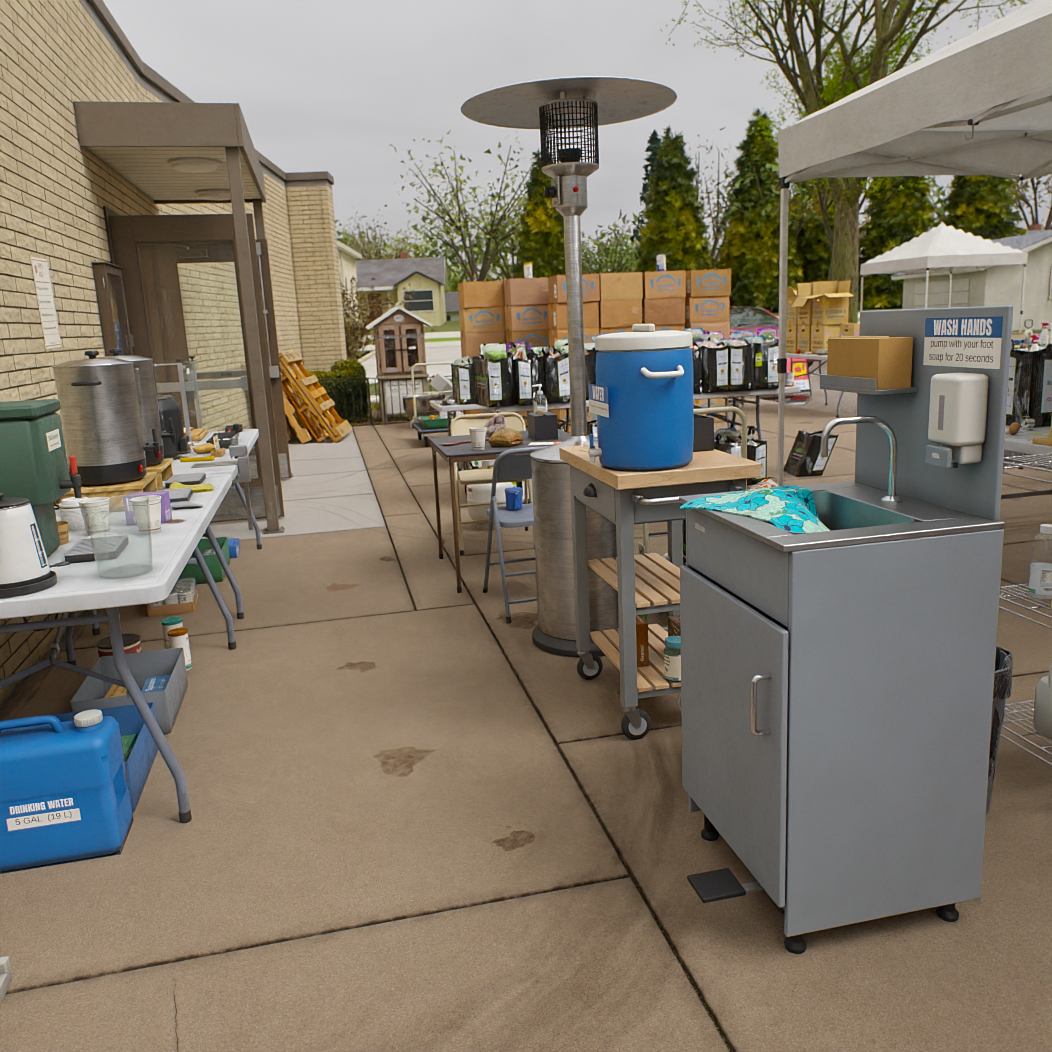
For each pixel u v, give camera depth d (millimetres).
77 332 4976
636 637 3005
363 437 11293
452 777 2717
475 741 2944
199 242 6116
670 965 1894
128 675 2423
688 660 2221
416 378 12891
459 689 3368
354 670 3604
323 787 2694
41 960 2003
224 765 2861
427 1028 1756
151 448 3299
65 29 5366
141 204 7265
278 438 8210
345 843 2396
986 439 1806
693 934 1985
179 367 5017
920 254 19313
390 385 12559
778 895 1854
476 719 3107
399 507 6813
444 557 5289
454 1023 1765
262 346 6325
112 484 3216
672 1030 1724
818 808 1828
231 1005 1841
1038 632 3681
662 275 10589
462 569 5012
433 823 2472
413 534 5909
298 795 2655
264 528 6297
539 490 3608
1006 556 4784
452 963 1930
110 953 2014
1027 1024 1704
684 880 2175
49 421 2473
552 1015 1774
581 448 3222
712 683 2087
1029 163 5311
